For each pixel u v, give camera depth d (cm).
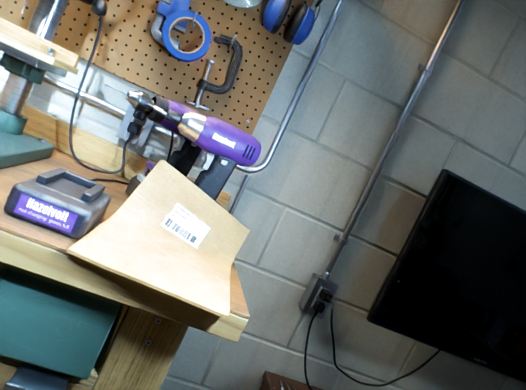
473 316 123.2
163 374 59.1
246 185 113.6
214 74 104.5
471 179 126.0
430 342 122.1
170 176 69.1
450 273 119.1
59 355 53.9
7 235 47.3
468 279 120.6
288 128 113.2
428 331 121.2
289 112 109.8
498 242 120.2
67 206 51.4
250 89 106.8
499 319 125.1
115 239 57.3
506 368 129.0
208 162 73.3
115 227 60.9
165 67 102.1
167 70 102.3
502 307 124.6
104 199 61.3
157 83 102.4
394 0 112.1
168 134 105.1
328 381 129.3
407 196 123.1
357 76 113.9
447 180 113.7
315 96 112.7
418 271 117.0
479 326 124.2
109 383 57.8
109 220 61.7
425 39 115.9
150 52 100.8
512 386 143.3
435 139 121.6
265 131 111.9
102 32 98.1
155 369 58.7
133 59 100.4
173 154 88.7
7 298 51.5
